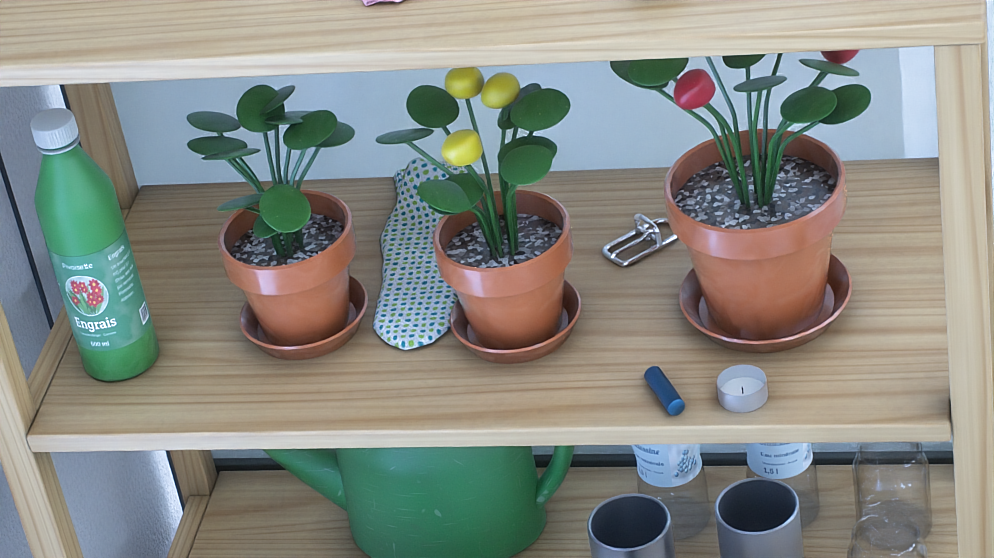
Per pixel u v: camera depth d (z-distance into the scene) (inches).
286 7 70.75
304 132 76.74
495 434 75.80
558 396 76.53
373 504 89.84
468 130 73.24
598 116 85.70
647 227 82.76
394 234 84.19
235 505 95.62
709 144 77.63
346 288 79.81
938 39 65.27
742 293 75.67
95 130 86.84
